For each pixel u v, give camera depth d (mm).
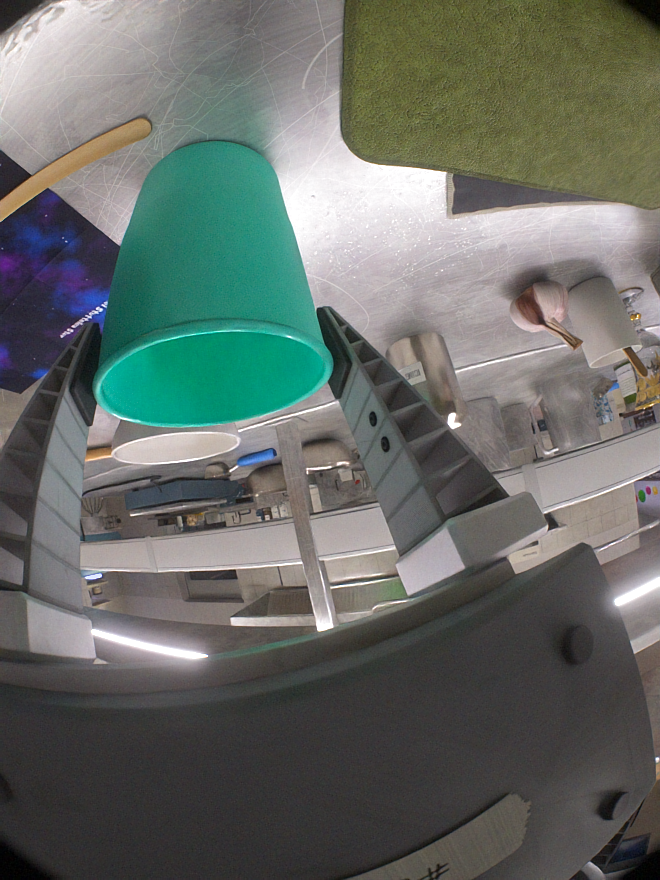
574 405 580
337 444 751
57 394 60
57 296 128
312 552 495
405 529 75
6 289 100
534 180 112
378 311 249
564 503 398
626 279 211
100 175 75
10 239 76
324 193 124
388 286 215
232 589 3944
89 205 87
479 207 139
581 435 572
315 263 177
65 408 61
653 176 78
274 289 73
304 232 149
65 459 59
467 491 80
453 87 65
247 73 56
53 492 51
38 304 125
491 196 129
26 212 69
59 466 56
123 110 52
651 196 95
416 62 55
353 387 94
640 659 1378
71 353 73
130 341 58
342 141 95
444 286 224
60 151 54
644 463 358
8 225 68
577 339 207
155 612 4100
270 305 70
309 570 493
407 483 72
